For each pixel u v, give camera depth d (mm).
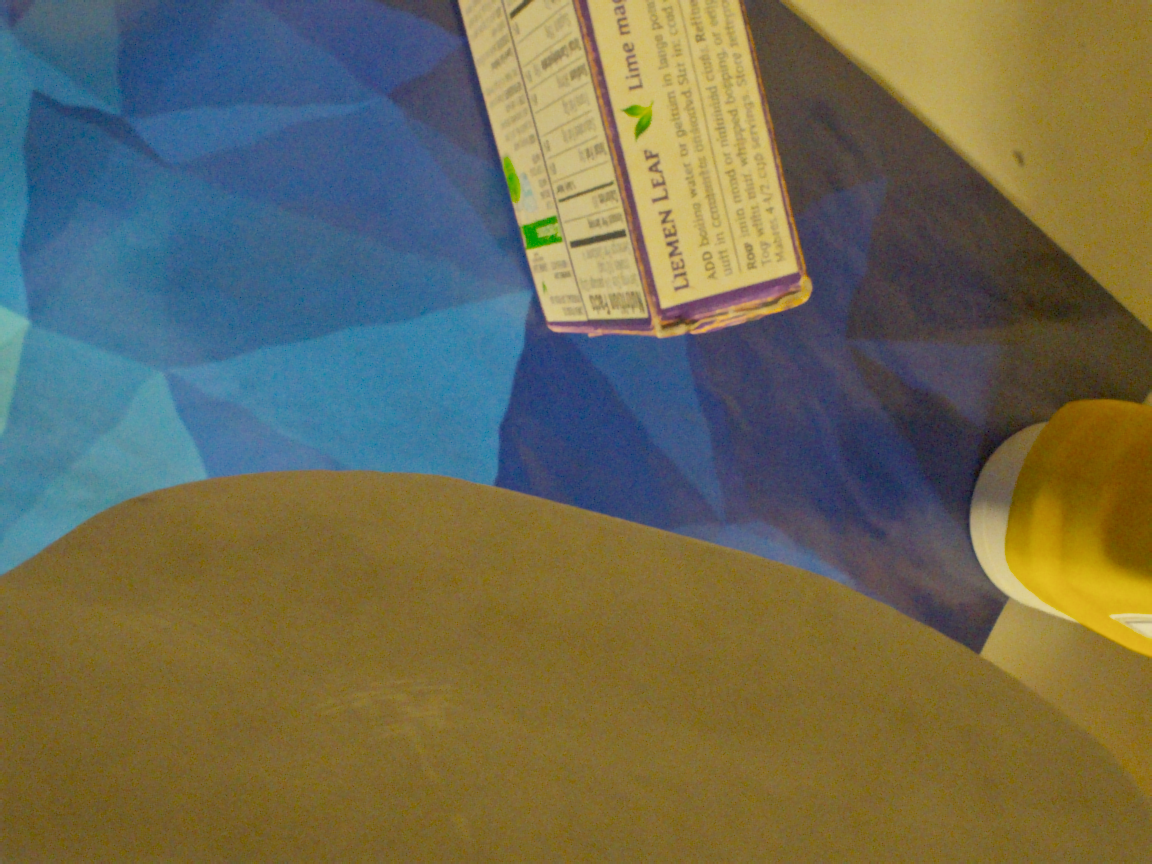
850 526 319
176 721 86
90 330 276
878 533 320
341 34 286
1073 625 335
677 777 95
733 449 311
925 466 322
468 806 87
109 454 281
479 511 114
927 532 323
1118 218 332
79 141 270
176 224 277
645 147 228
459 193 294
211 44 276
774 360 312
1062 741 110
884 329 318
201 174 278
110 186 272
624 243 232
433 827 85
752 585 116
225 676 91
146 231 275
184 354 281
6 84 269
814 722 105
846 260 315
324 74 285
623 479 305
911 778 103
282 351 286
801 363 314
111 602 95
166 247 277
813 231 313
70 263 272
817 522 317
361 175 289
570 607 107
